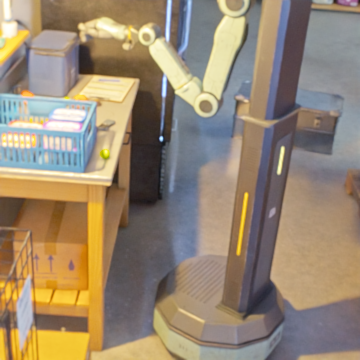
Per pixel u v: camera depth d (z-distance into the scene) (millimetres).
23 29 3161
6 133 2172
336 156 4628
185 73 2338
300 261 3379
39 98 2416
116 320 2850
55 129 2163
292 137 2336
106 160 2354
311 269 3320
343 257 3444
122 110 2812
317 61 6806
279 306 2659
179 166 4291
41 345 2441
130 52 3331
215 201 3895
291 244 3522
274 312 2621
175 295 2636
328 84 6124
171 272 2779
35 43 2822
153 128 3540
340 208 3932
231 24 2174
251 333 2525
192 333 2518
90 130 2482
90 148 2361
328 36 7827
